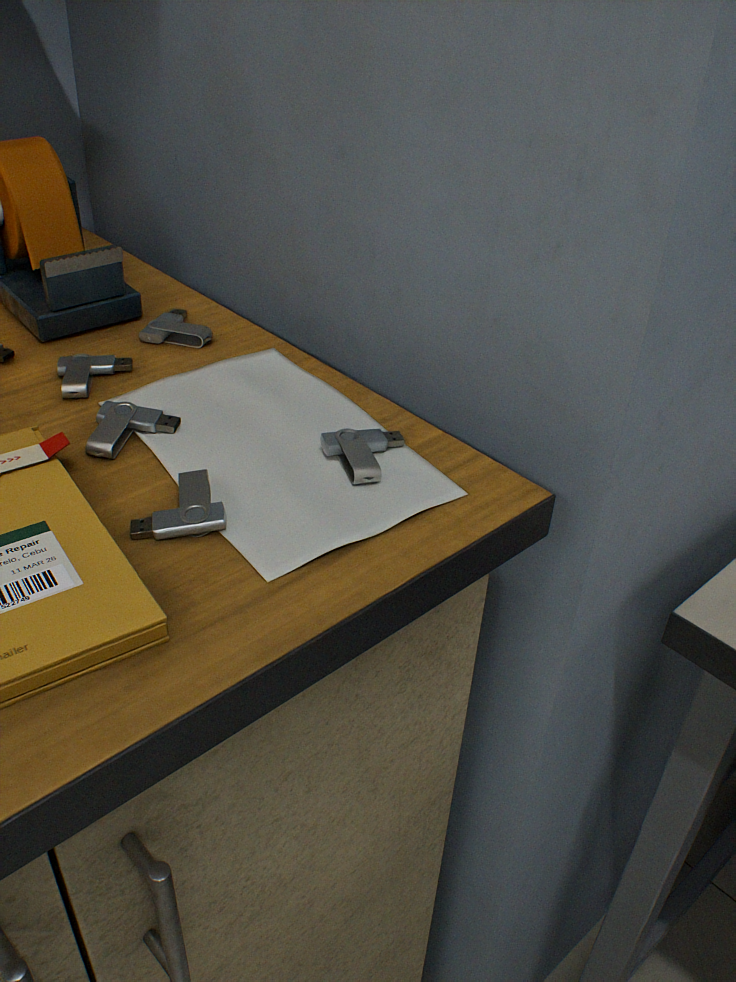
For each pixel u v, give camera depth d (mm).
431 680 586
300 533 473
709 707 685
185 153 751
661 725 928
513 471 537
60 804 342
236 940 568
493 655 688
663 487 606
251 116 664
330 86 589
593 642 653
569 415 540
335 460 534
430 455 547
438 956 970
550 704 658
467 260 556
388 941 772
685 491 641
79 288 643
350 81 573
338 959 709
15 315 676
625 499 568
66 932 435
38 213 660
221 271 778
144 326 682
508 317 548
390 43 535
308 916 628
